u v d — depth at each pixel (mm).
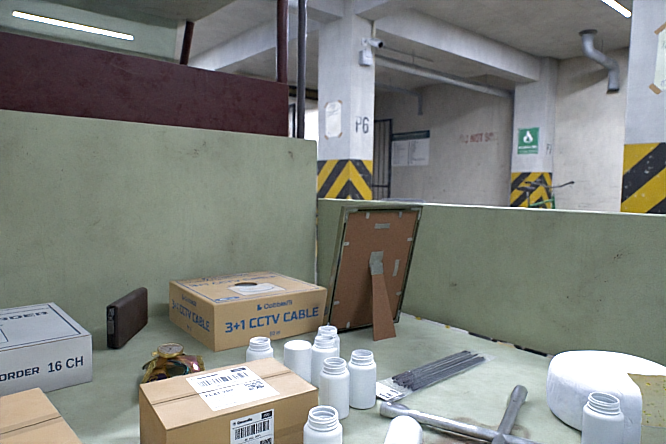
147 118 1277
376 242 1124
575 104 6149
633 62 2357
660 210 2292
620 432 607
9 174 1054
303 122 1565
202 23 5081
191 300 1111
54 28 5325
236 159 1413
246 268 1462
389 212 1116
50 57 1123
